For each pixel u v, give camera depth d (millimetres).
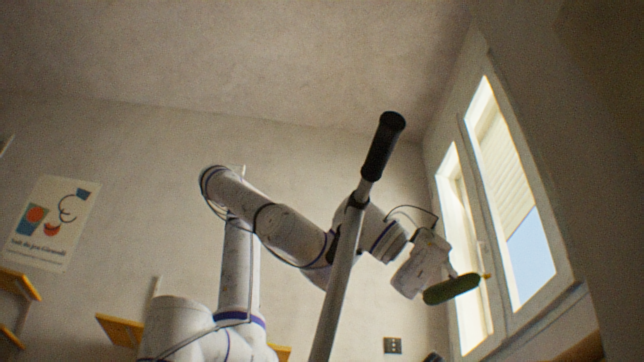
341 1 2042
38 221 1861
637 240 222
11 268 1660
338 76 2378
